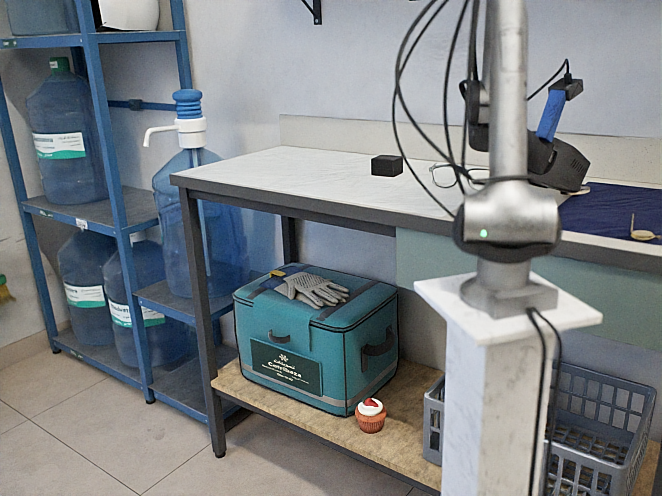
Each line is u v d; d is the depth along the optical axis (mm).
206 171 1443
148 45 1989
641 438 1172
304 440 1793
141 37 1722
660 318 852
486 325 688
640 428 1116
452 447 847
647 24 1113
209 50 1824
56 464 1735
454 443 839
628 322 881
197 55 1863
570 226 950
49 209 2015
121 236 1787
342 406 1437
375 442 1364
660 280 837
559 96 1001
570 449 1069
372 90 1517
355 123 1560
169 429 1869
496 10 723
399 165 1319
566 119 1252
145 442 1814
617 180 1212
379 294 1504
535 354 740
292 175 1366
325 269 1677
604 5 1146
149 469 1700
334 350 1389
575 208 1041
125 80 2122
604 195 1108
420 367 1657
